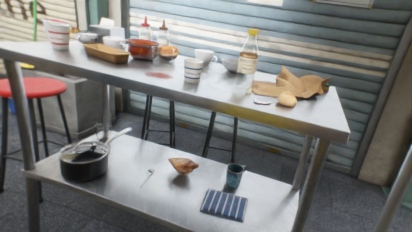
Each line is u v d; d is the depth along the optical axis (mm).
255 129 2551
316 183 795
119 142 1533
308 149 1251
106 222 1503
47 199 1614
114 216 1550
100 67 927
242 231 1038
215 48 2425
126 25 2608
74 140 2260
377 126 2147
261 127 2531
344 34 2065
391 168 2215
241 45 2344
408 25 1904
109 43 1140
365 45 2057
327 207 1904
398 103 2049
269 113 737
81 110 2239
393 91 2034
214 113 1681
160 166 1364
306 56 2202
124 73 899
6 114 1498
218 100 776
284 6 2137
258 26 2248
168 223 1036
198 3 2347
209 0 2314
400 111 2062
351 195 2087
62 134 2312
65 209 1556
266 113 739
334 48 2117
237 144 2603
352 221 1807
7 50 968
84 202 1621
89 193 1127
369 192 2165
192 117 2742
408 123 2071
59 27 1042
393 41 1982
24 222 1466
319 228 1697
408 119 2063
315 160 772
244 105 765
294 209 1204
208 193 1200
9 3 2992
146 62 1108
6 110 1491
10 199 1604
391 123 2108
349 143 2312
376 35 2013
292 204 1235
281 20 2185
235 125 1682
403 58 1969
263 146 2558
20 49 991
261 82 1030
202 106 797
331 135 702
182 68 1105
